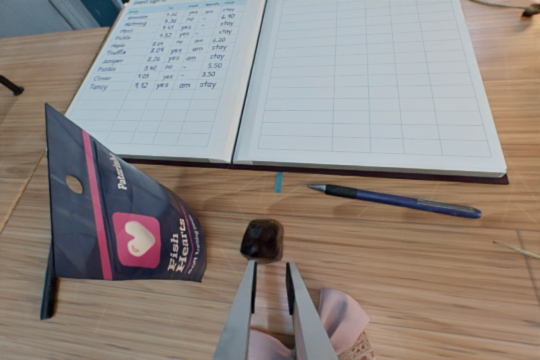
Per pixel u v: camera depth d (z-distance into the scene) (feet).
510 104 0.802
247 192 0.829
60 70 1.311
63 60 1.346
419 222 0.699
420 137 0.761
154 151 0.916
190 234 0.673
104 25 5.662
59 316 0.760
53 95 1.231
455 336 0.581
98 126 1.022
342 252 0.700
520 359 0.546
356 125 0.817
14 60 1.432
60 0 4.817
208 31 1.167
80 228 0.377
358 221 0.728
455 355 0.567
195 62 1.089
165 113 0.989
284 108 0.898
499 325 0.576
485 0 1.010
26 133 1.145
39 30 5.283
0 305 0.808
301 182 0.811
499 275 0.616
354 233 0.716
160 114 0.991
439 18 0.954
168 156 0.897
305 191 0.795
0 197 1.006
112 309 0.742
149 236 0.510
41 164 1.045
